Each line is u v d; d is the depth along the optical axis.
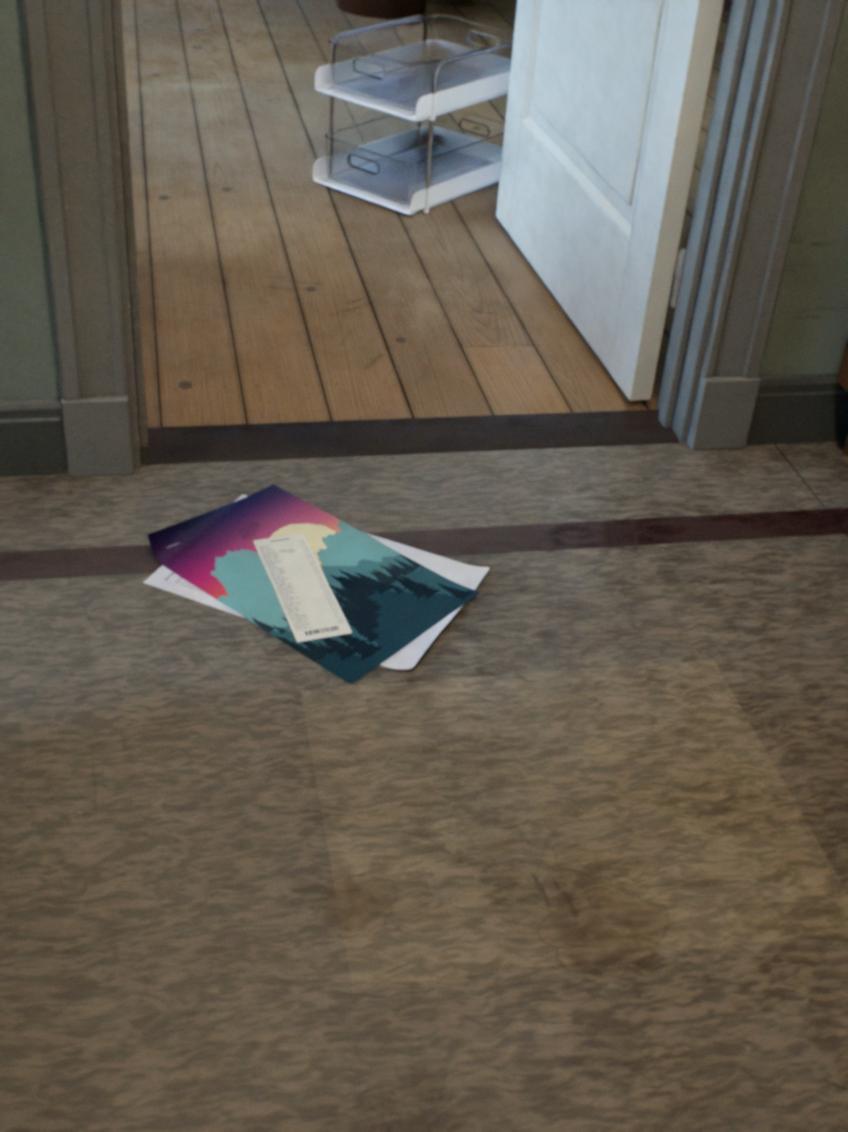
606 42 2.324
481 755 1.585
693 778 1.576
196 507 1.984
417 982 1.313
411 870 1.431
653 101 2.135
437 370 2.403
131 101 3.592
